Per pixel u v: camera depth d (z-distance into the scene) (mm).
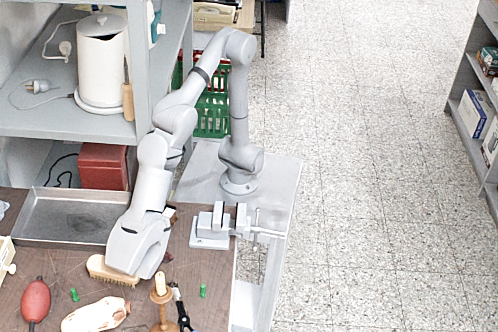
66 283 1097
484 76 2744
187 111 992
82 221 1227
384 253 2356
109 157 1407
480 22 2820
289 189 1453
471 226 2508
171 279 1123
